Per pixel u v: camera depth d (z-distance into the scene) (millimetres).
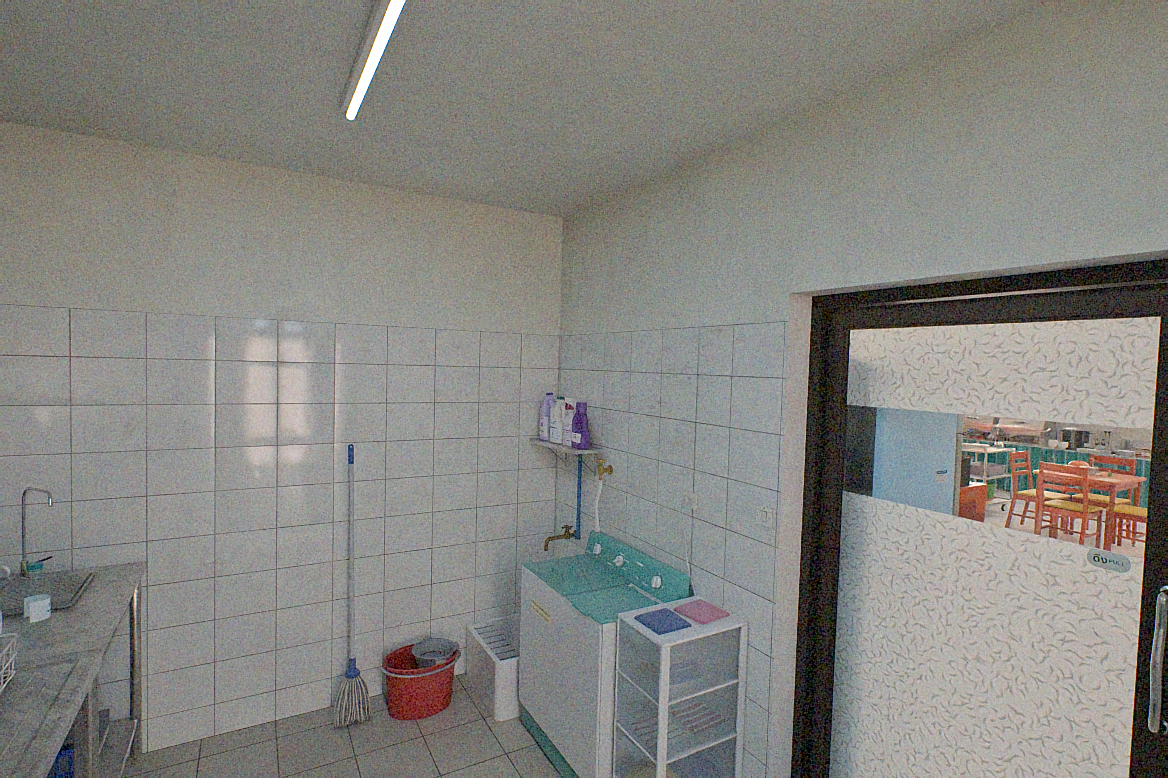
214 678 2701
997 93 1453
